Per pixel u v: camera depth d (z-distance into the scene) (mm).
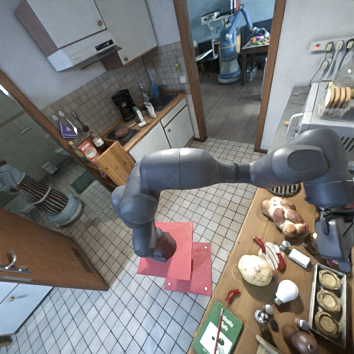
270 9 3349
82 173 3096
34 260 1083
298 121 1059
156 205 402
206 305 1239
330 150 316
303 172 305
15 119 2813
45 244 1390
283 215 676
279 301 531
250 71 3598
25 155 3079
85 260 1712
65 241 1778
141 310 1342
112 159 1454
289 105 1201
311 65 1203
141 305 1367
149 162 358
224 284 632
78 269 1423
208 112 3192
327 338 444
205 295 1284
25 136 2997
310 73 1242
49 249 1364
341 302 495
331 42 1026
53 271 1130
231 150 2297
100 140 1573
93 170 1906
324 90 801
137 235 638
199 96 2087
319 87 831
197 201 1906
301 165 309
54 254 1351
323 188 319
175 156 348
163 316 1271
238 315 559
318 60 1160
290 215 665
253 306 563
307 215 705
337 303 488
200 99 2130
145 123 1738
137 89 2123
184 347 1114
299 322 475
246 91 3313
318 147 318
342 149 315
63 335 1378
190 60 1720
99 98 1753
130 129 1815
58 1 1018
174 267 864
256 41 3086
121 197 477
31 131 3050
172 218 1855
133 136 1681
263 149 2055
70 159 3661
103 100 1797
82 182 2866
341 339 445
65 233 2189
